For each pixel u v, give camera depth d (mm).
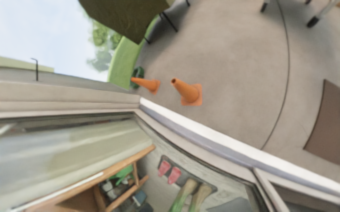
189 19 312
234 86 244
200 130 352
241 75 216
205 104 334
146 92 614
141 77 611
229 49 223
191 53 351
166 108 479
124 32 365
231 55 225
